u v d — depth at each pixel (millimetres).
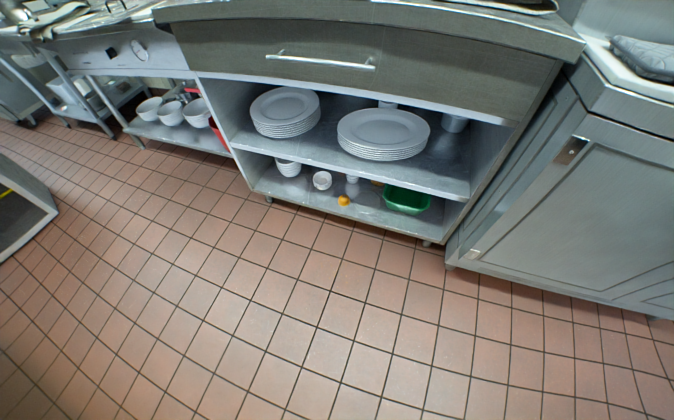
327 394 751
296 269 1022
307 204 1046
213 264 1038
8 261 1017
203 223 1167
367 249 1070
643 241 410
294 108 874
